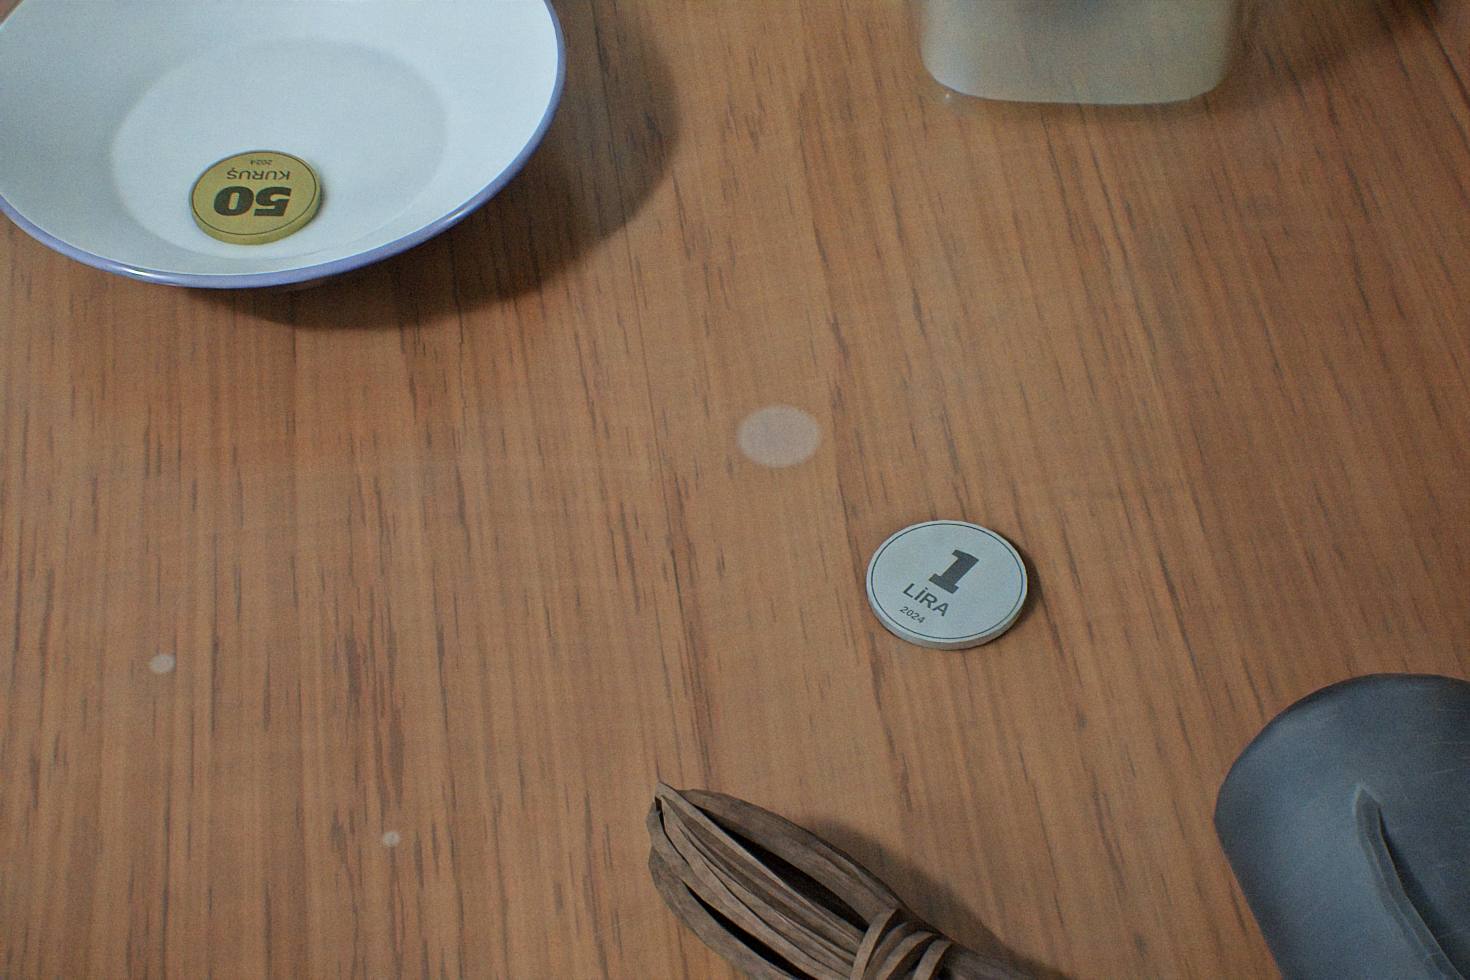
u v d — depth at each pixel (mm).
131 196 527
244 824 441
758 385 500
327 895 432
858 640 461
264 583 473
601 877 432
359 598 471
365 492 486
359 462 491
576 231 528
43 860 438
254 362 508
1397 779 382
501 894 431
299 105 543
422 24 550
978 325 508
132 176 531
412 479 488
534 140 508
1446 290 509
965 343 505
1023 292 513
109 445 496
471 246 526
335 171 530
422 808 442
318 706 456
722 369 503
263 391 503
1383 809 380
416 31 550
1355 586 465
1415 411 490
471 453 491
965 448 488
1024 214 527
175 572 476
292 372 506
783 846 412
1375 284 511
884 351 504
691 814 415
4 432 499
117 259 493
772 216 529
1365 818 378
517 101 524
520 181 538
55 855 439
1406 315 506
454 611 468
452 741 450
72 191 519
